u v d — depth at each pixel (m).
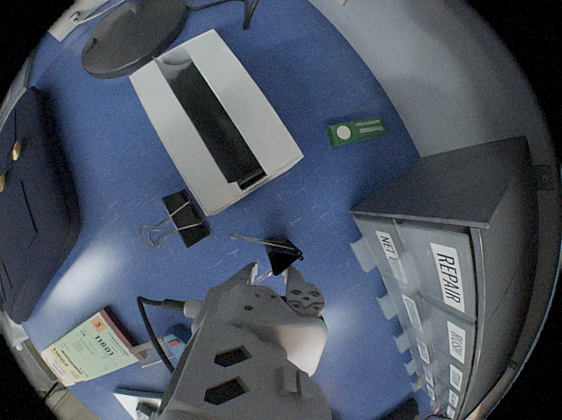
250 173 0.153
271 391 0.052
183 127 0.131
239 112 0.135
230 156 0.145
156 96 0.126
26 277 0.122
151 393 0.189
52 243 0.131
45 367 0.886
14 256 0.116
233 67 0.131
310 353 0.082
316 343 0.080
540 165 0.061
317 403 0.056
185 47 0.124
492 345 0.085
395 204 0.144
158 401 0.180
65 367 0.163
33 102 0.110
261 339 0.079
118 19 0.120
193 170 0.134
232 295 0.097
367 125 0.188
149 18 0.136
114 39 0.131
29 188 0.118
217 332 0.064
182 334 0.180
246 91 0.134
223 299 0.098
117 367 0.175
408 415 0.223
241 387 0.051
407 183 0.165
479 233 0.066
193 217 0.177
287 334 0.079
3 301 0.108
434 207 0.102
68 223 0.144
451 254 0.088
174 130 0.130
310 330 0.078
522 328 0.100
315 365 0.085
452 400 0.129
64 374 0.162
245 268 0.154
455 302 0.097
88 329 0.167
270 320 0.078
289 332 0.078
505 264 0.074
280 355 0.069
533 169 0.071
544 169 0.057
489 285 0.072
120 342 0.174
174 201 0.167
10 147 0.102
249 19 0.146
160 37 0.148
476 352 0.085
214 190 0.137
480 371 0.088
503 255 0.072
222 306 0.092
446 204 0.095
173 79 0.126
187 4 0.152
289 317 0.080
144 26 0.137
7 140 0.098
